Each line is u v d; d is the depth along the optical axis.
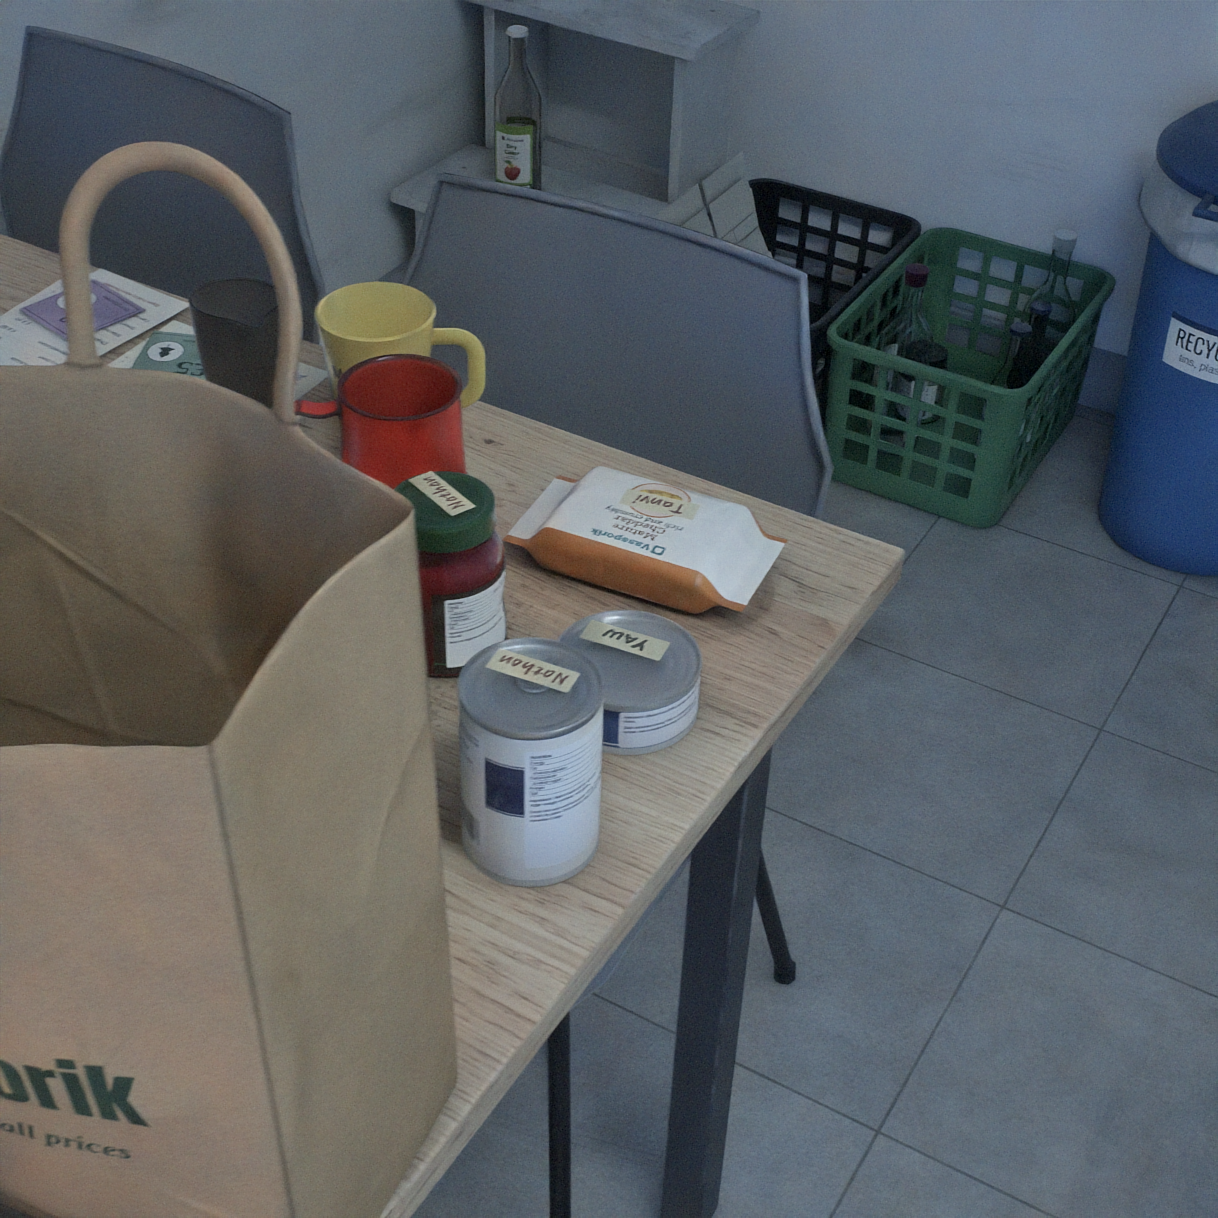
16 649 0.806
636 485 1.178
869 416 2.465
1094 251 2.617
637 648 1.044
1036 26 2.484
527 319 1.512
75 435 0.736
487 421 1.299
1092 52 2.464
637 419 1.509
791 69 2.709
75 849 0.574
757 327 1.404
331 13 2.469
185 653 0.798
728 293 1.411
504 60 2.744
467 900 0.939
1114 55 2.450
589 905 0.939
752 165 2.833
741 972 1.416
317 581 0.718
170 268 1.746
